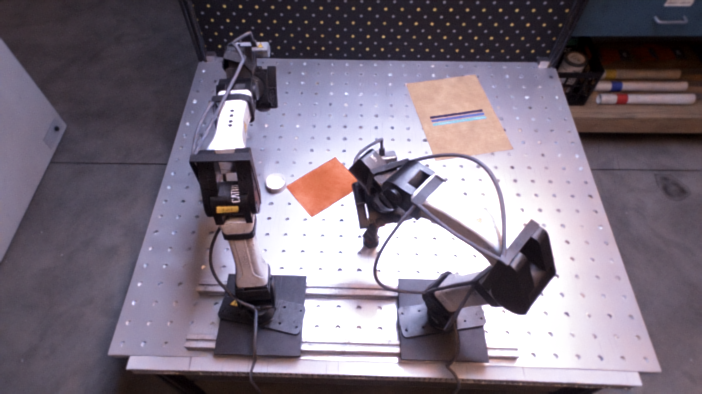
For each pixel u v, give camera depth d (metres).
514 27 1.507
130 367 1.048
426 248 1.211
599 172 2.237
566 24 1.469
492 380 1.044
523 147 1.405
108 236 2.044
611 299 1.133
